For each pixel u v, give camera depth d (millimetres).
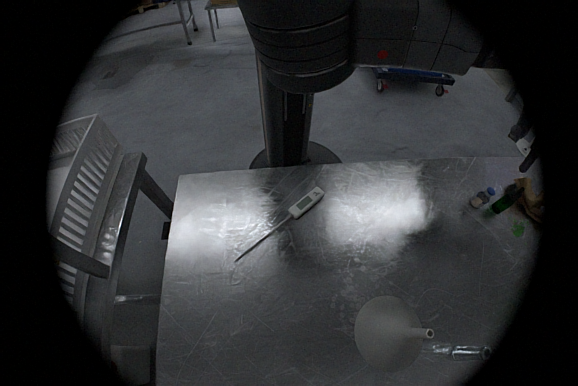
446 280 389
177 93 2007
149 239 1281
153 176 1514
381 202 470
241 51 2442
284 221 431
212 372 306
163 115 1843
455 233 438
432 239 430
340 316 356
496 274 394
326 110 1932
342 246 417
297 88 199
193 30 2778
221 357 318
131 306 1084
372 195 478
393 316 315
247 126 1793
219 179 484
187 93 2007
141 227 1317
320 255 407
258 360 319
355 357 325
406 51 159
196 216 437
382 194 480
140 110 1879
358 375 312
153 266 1202
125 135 1715
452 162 539
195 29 2735
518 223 455
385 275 392
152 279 1165
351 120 1879
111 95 2010
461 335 339
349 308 363
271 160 1147
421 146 1763
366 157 1672
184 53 2421
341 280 386
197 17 3051
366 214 454
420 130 1863
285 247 412
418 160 536
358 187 487
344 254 410
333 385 304
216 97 1979
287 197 467
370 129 1832
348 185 489
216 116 1845
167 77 2153
